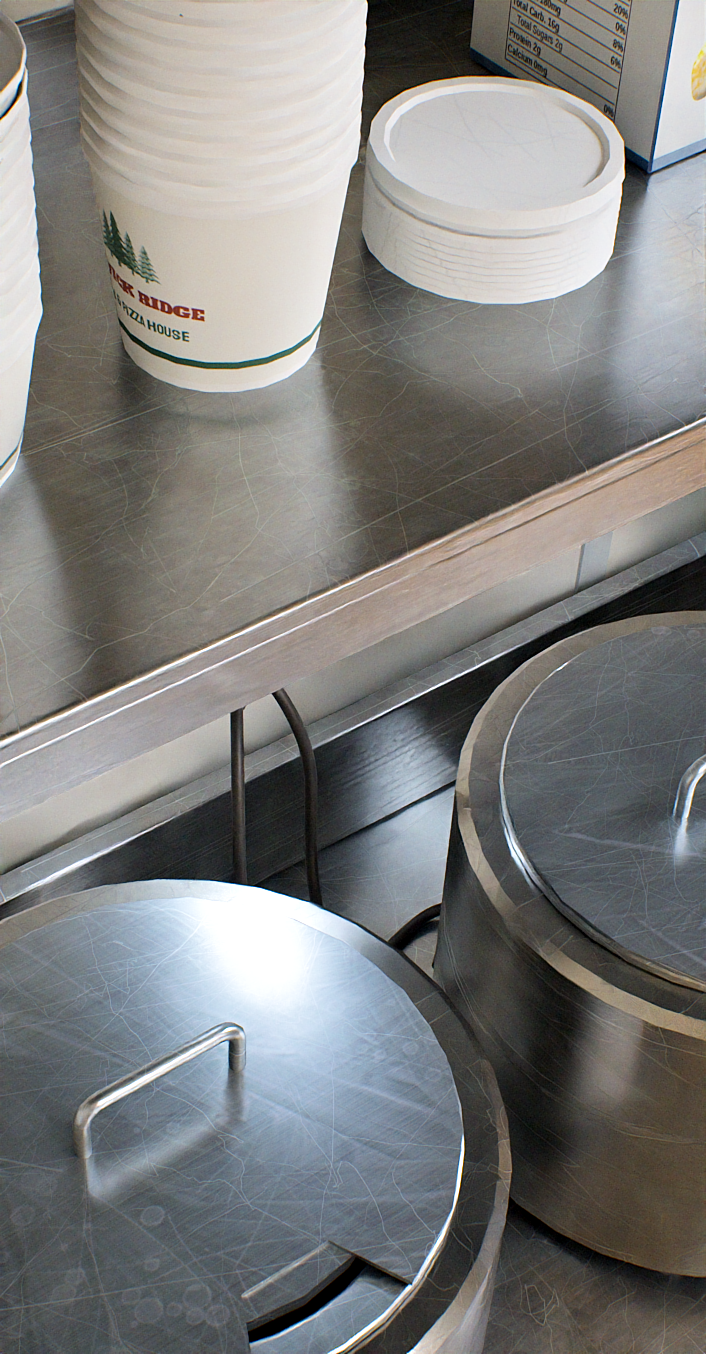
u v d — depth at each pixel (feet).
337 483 2.436
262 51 2.205
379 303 2.691
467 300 2.704
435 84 2.822
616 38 2.878
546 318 2.685
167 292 2.439
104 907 3.325
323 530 2.376
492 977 3.521
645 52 2.845
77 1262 2.887
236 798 3.753
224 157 2.294
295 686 4.209
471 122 2.772
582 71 2.959
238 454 2.465
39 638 2.234
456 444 2.496
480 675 4.401
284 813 4.267
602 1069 3.403
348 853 4.440
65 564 2.317
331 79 2.282
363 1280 2.911
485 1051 3.649
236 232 2.359
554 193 2.659
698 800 3.541
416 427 2.515
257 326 2.476
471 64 3.132
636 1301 3.740
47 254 2.735
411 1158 3.027
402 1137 3.051
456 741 4.499
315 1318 2.868
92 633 2.242
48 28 2.916
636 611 4.628
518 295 2.697
